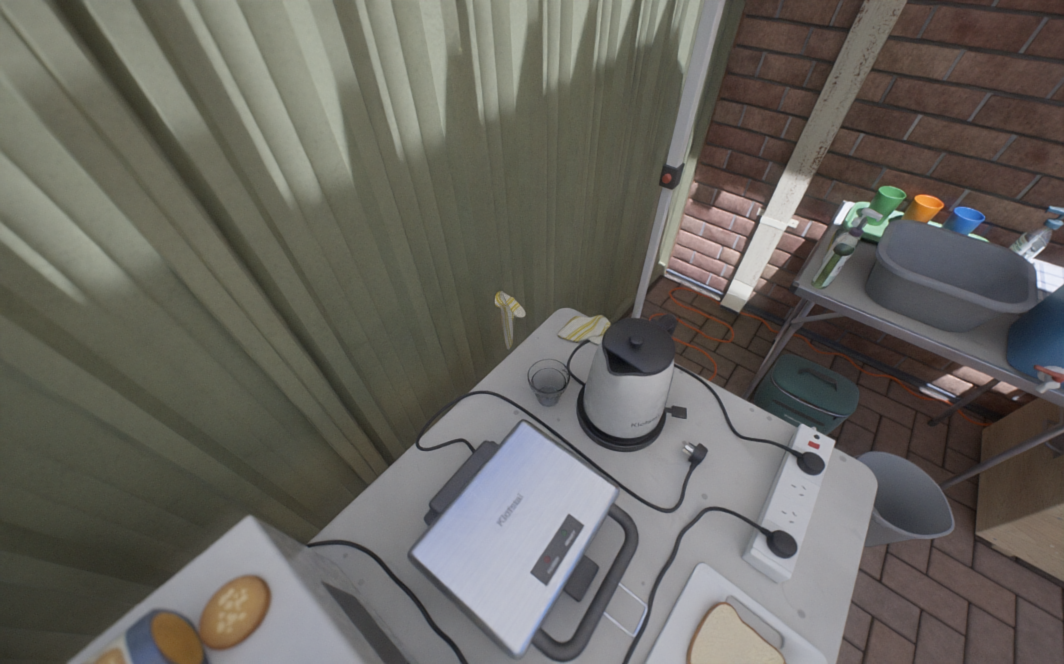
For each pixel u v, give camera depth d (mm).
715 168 1758
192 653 356
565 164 1043
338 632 385
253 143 493
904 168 1365
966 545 1351
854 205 1395
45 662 593
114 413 492
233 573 415
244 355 611
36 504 493
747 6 1366
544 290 1284
